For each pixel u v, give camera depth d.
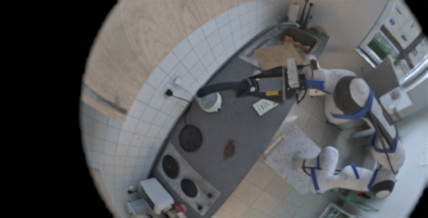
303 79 0.311
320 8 0.735
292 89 0.324
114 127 0.190
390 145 0.133
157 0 0.053
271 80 0.757
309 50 0.943
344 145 1.469
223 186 0.549
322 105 1.672
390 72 0.449
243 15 0.595
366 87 0.162
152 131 0.476
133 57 0.086
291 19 0.972
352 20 0.606
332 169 0.410
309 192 1.268
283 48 0.858
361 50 0.869
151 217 0.249
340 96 0.195
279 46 0.865
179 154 0.590
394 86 0.405
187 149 0.595
